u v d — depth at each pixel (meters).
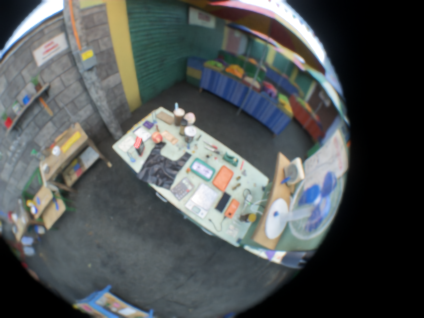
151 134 1.026
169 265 0.922
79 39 0.578
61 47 0.579
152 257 0.997
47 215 0.924
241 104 2.107
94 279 0.618
